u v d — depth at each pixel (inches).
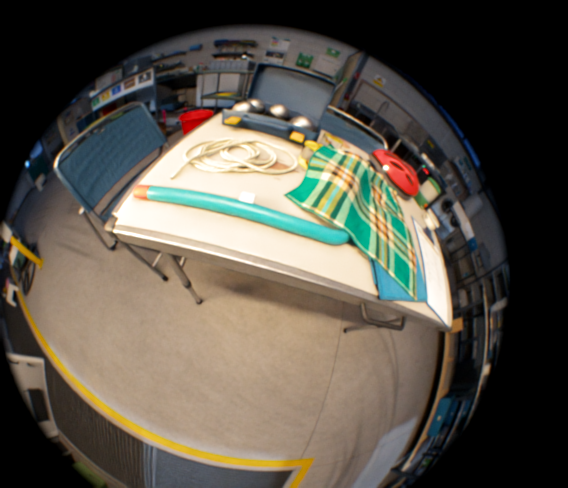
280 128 10.86
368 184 10.74
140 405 24.21
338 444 26.27
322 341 35.23
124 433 19.90
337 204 8.81
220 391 28.91
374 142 20.40
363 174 9.77
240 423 26.99
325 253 8.86
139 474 14.10
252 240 8.35
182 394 27.32
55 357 19.59
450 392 27.53
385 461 21.10
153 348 29.29
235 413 27.69
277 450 25.17
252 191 9.50
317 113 13.29
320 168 9.12
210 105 65.27
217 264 8.72
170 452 20.99
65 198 35.67
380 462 21.37
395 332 39.22
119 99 36.62
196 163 9.33
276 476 21.74
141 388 25.76
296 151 12.40
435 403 24.09
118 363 26.27
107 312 29.19
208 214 8.48
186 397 27.25
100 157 13.35
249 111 11.19
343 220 8.72
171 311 32.38
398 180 12.95
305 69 36.06
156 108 44.94
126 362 26.87
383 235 9.86
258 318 34.83
